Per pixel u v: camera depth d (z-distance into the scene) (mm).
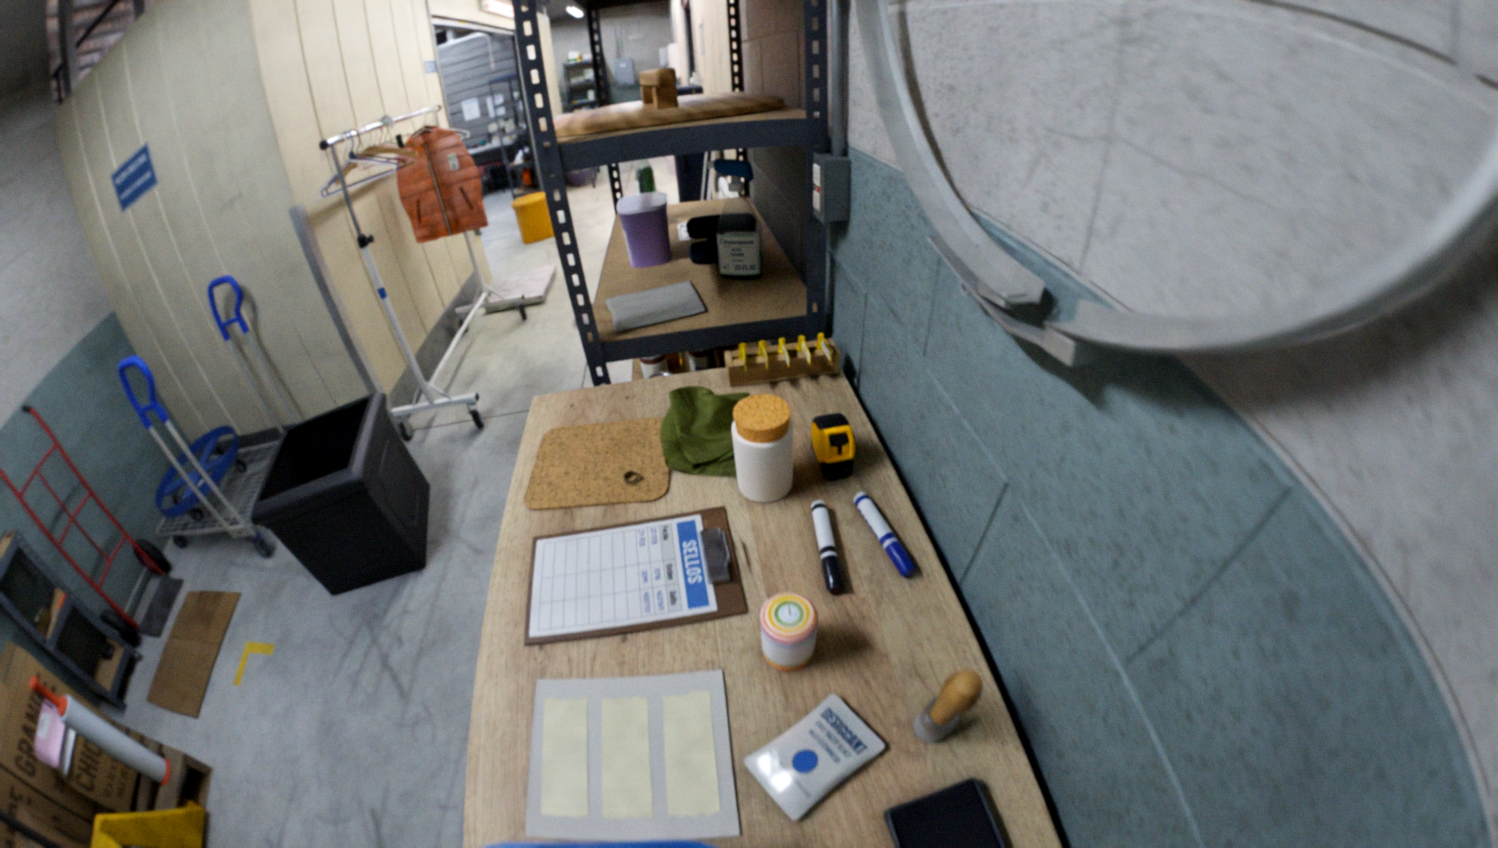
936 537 615
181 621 1181
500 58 5432
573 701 445
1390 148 68
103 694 666
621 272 1134
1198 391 216
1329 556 130
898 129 450
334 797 871
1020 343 389
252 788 795
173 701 899
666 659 487
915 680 454
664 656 490
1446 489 67
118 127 706
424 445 2065
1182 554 233
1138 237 239
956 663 463
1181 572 234
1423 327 75
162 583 1274
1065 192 293
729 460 709
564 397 847
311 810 816
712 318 929
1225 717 183
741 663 482
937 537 612
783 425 580
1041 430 377
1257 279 162
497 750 400
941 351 537
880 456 703
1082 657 333
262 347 1655
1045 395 365
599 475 694
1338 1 57
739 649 495
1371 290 90
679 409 751
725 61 1750
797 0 743
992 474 464
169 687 935
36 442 641
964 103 380
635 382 869
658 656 490
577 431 770
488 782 373
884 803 363
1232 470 195
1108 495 302
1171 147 193
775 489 634
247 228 1309
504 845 260
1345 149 91
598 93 1292
